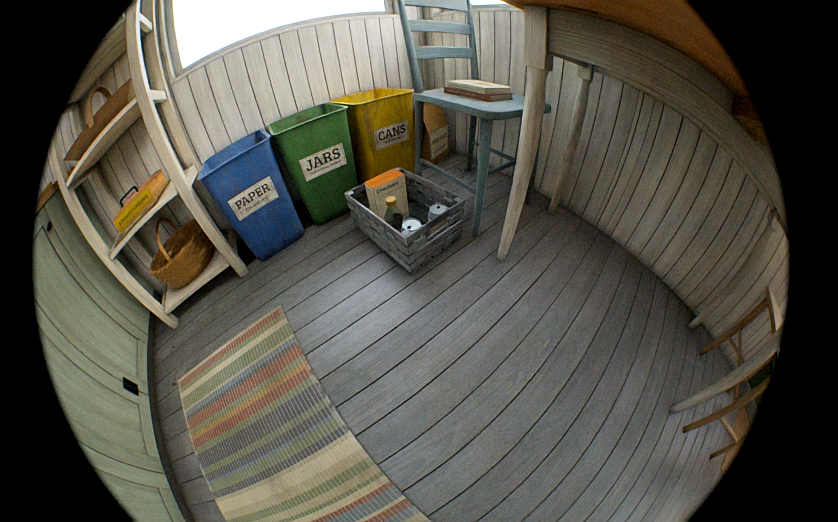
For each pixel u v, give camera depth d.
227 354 0.580
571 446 0.356
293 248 0.881
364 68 0.869
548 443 0.379
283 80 0.692
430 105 1.043
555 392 0.460
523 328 0.590
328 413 0.479
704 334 0.376
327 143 0.734
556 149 0.799
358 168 1.036
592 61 0.213
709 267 0.351
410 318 0.648
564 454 0.347
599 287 0.635
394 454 0.415
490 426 0.437
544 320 0.596
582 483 0.275
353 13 0.665
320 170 0.787
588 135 0.641
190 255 0.623
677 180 0.396
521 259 0.759
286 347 0.602
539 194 0.988
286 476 0.356
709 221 0.313
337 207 0.943
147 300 0.500
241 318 0.677
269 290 0.750
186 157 0.567
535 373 0.514
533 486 0.313
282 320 0.662
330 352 0.595
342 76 0.839
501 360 0.542
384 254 0.814
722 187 0.213
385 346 0.599
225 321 0.670
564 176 0.742
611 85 0.437
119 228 0.355
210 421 0.422
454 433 0.438
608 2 0.072
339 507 0.314
